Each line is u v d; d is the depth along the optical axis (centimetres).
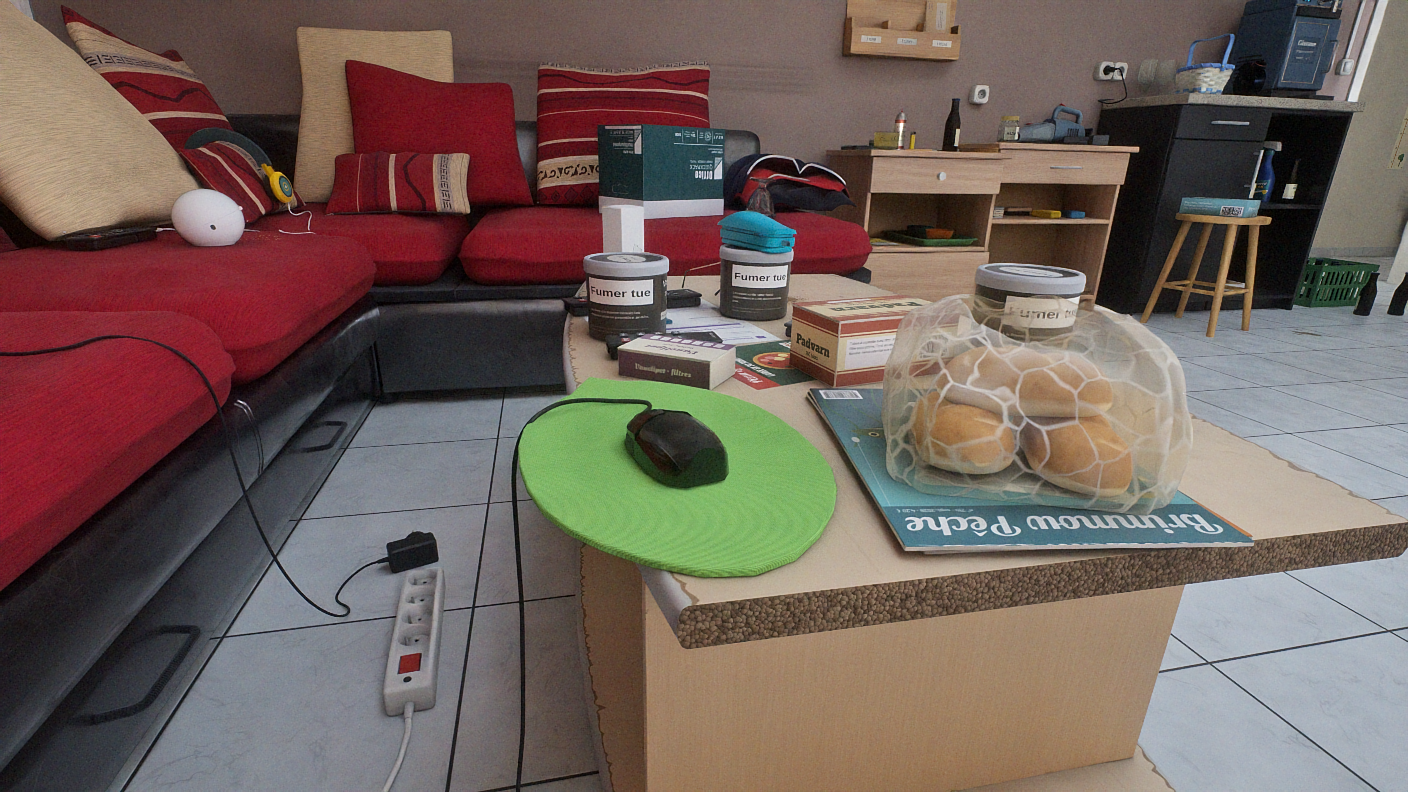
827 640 55.3
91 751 61.4
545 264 169.6
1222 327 283.6
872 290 120.3
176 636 75.7
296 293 107.3
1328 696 85.5
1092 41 298.6
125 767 71.9
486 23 244.2
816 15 268.9
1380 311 323.8
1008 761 65.2
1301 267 314.8
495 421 166.8
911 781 63.2
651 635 51.4
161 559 69.2
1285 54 285.9
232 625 93.6
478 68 248.3
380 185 184.8
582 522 41.1
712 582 36.6
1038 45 293.6
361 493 130.3
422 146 203.2
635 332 82.1
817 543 40.5
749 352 80.0
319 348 121.7
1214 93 281.5
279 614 96.0
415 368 171.0
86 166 116.6
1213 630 97.2
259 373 95.9
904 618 38.0
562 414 58.0
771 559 37.7
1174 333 271.4
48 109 114.7
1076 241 312.9
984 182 262.2
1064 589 39.9
